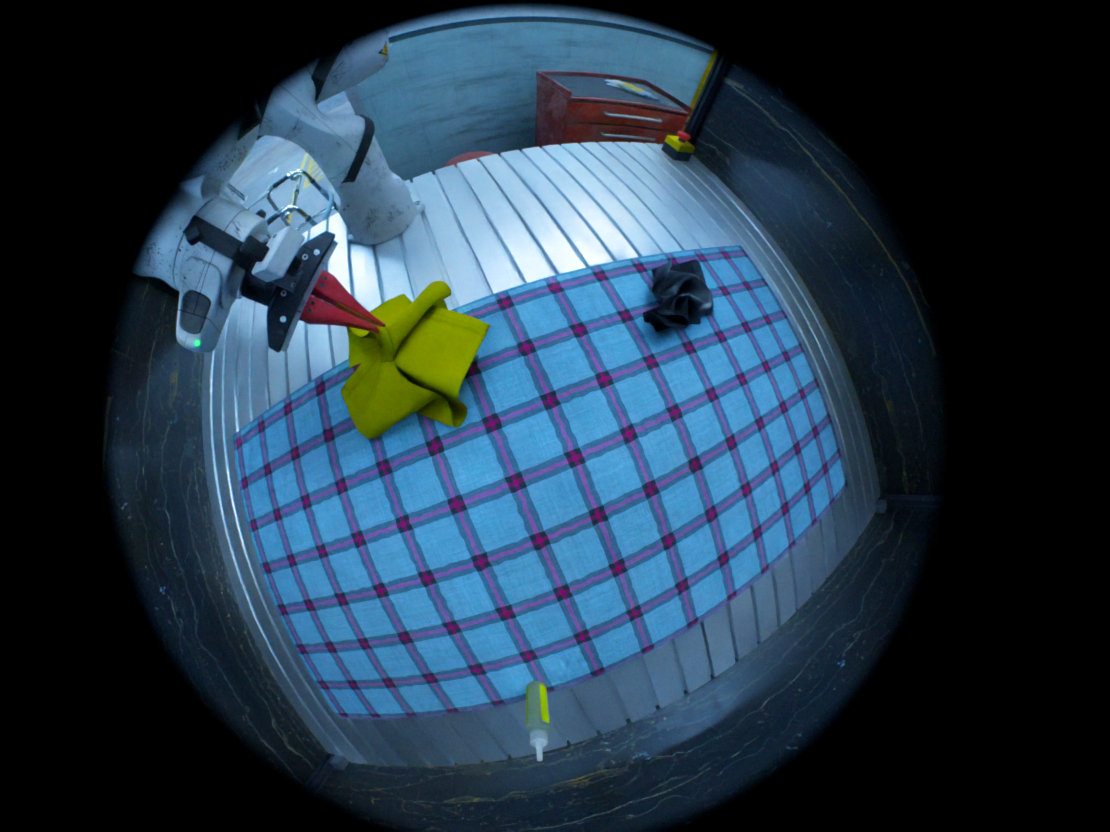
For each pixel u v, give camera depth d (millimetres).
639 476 346
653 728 252
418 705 287
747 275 404
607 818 123
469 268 394
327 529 331
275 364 372
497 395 361
